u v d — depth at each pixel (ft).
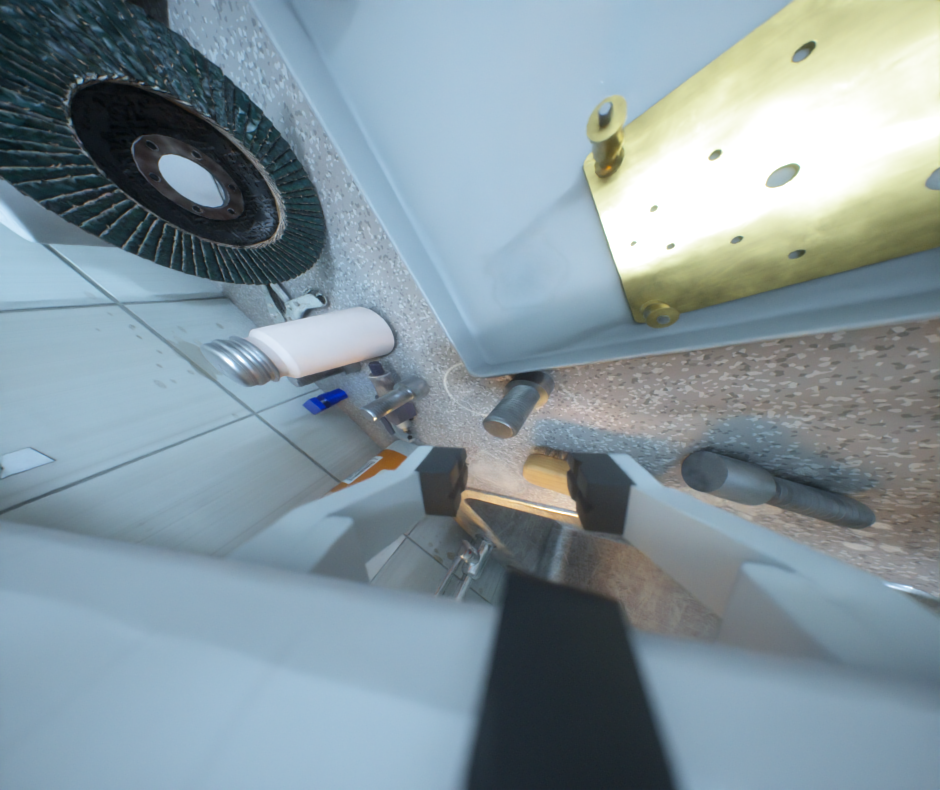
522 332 0.440
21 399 0.624
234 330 0.986
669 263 0.282
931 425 0.281
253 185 0.403
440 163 0.327
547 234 0.323
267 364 0.419
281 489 0.992
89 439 0.685
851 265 0.224
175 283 0.884
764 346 0.304
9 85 0.223
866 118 0.179
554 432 0.596
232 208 0.397
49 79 0.234
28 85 0.229
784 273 0.246
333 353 0.501
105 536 0.672
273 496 0.968
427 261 0.418
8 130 0.232
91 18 0.236
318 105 0.295
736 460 0.387
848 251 0.220
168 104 0.300
